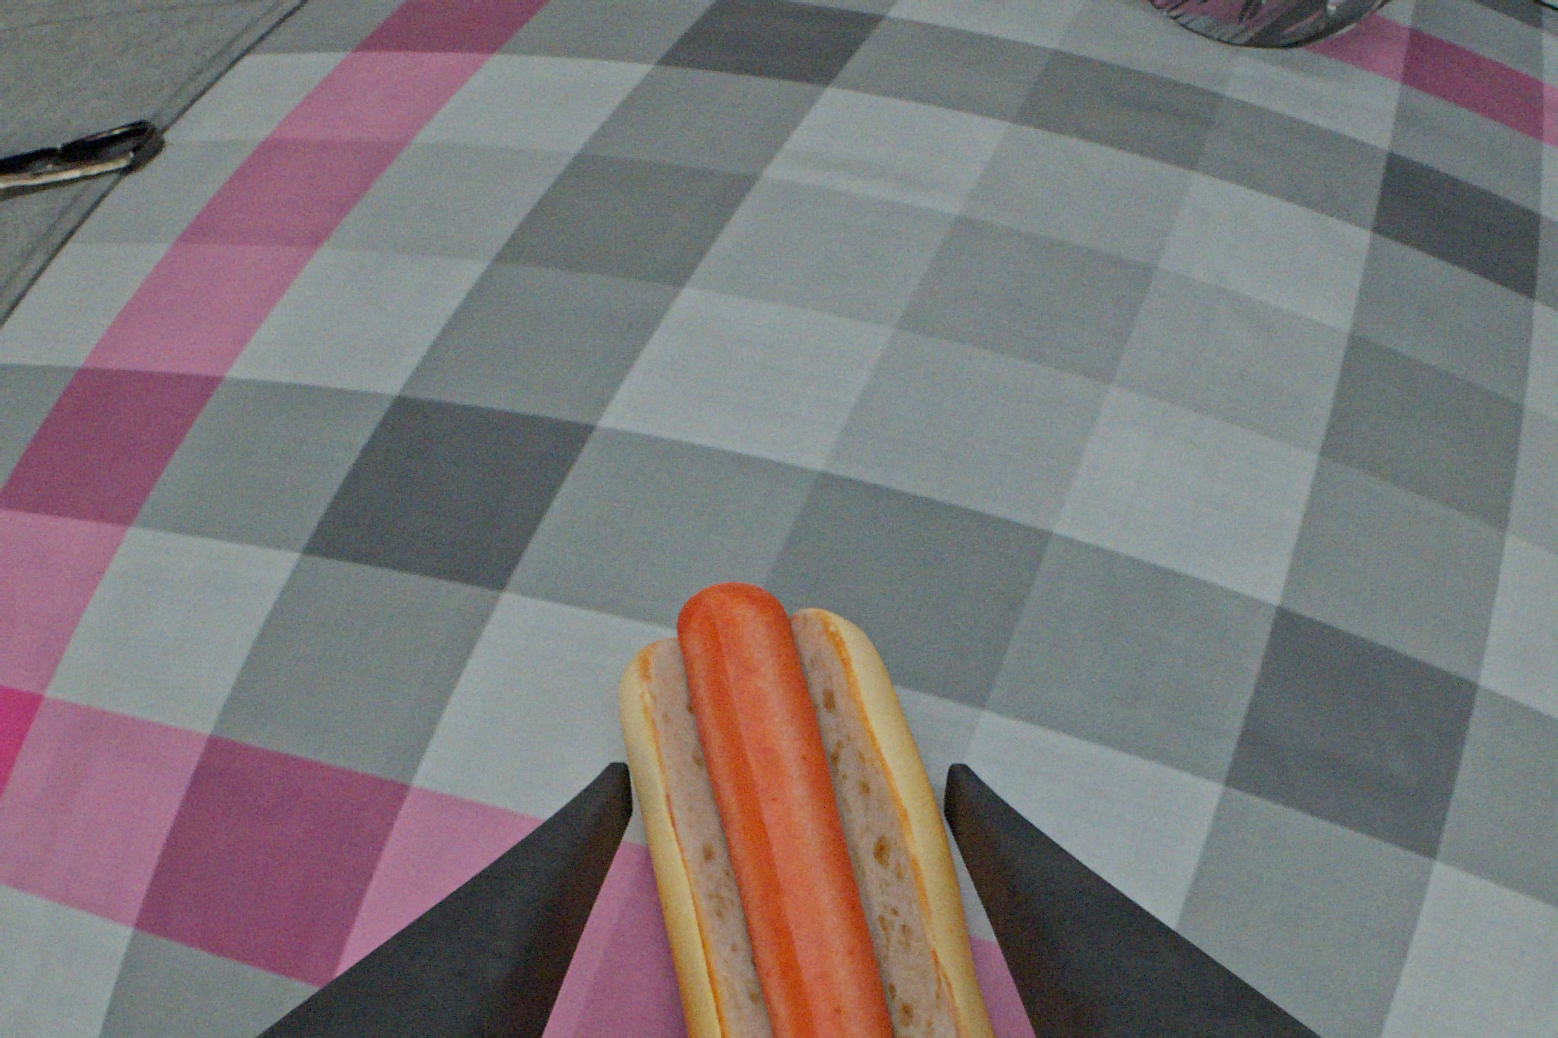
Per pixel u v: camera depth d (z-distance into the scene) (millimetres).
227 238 178
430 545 180
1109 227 185
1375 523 187
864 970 150
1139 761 185
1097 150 185
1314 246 187
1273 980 185
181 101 174
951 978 151
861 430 183
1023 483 184
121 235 176
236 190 178
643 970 181
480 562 180
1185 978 95
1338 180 188
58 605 177
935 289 184
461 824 180
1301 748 186
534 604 181
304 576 179
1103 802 184
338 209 179
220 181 177
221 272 178
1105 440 185
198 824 178
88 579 177
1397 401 187
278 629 179
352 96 179
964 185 184
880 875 161
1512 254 189
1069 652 184
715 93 182
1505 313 189
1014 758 184
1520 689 188
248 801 179
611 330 181
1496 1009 187
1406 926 187
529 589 181
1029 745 184
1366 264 188
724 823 153
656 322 182
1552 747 188
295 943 179
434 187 180
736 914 161
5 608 176
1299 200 187
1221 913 185
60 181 173
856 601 183
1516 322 189
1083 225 185
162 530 178
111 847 177
